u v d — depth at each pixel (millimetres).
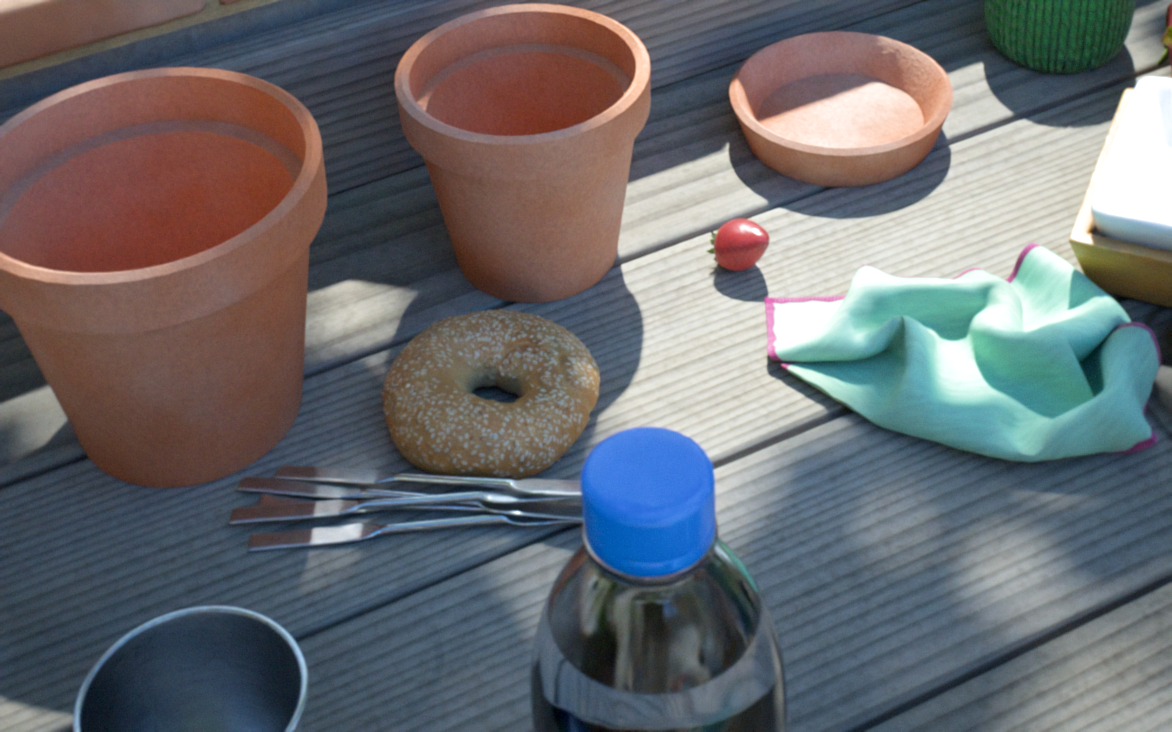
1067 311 811
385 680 679
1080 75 979
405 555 728
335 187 921
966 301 813
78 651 697
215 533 742
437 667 683
